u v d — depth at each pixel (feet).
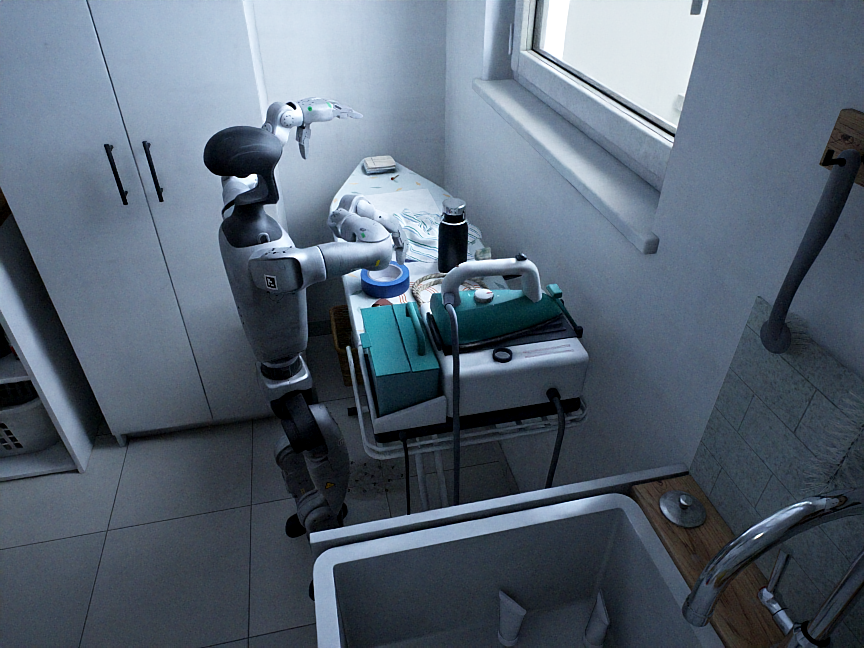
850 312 2.141
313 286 8.538
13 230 5.994
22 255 6.111
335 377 8.269
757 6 2.377
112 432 6.987
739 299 2.697
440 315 3.473
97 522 6.377
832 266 2.191
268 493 6.687
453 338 3.200
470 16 5.992
